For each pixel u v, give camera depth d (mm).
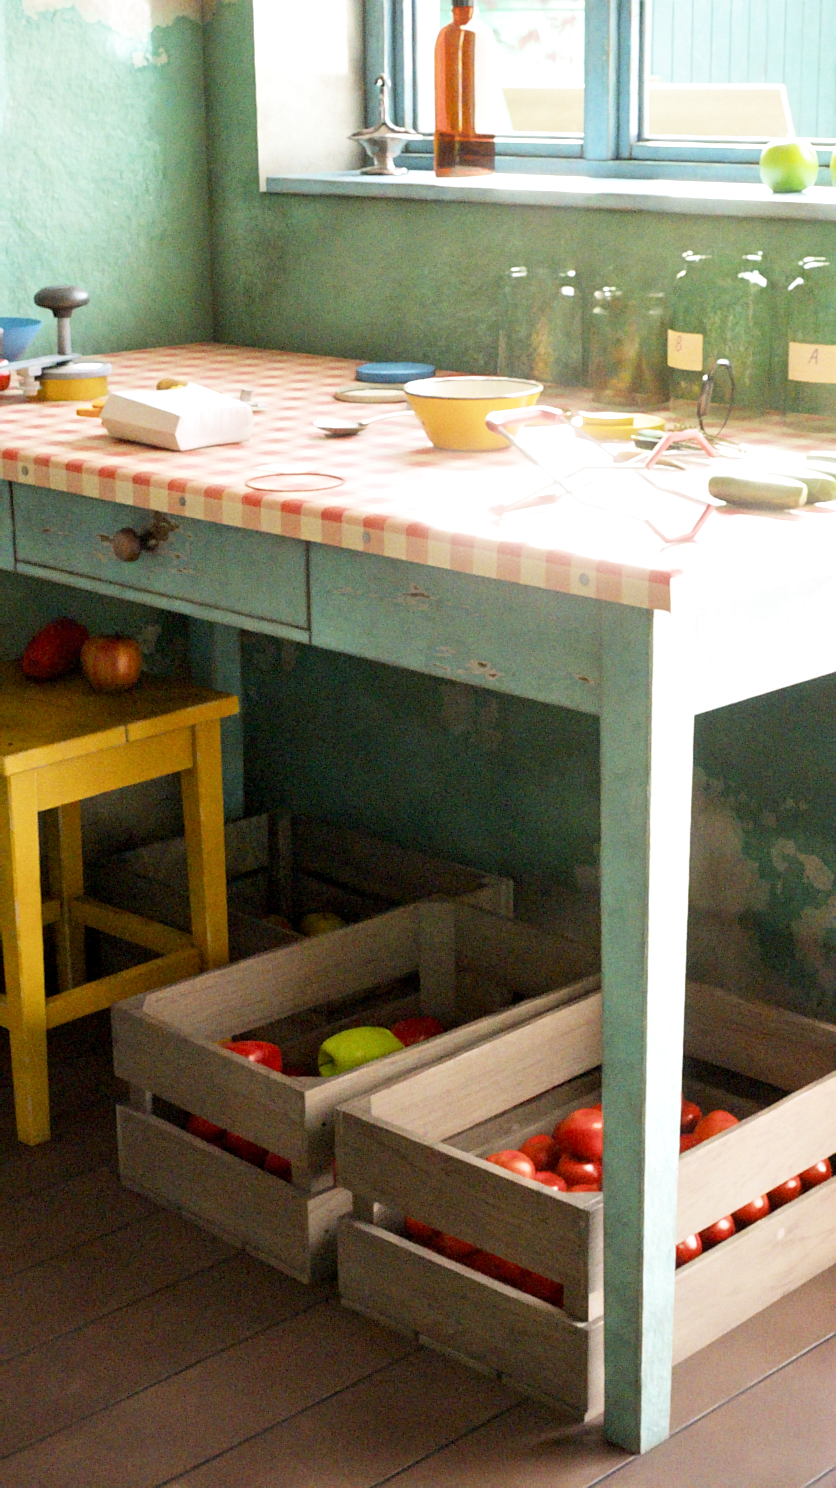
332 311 2925
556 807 2826
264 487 2043
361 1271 2184
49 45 2835
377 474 2098
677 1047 1899
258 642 3161
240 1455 1980
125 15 2903
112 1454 1984
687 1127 2375
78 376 2549
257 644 3164
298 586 2070
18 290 2871
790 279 2426
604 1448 1983
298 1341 2153
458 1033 2322
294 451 2222
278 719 3164
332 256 2905
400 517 1906
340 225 2883
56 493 2300
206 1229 2357
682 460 2149
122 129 2932
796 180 2472
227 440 2260
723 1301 2140
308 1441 1999
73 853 2849
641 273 2563
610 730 1826
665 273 2540
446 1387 2076
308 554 2056
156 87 2956
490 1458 1971
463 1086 2278
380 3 3006
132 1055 2391
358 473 2104
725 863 2653
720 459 2119
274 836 3089
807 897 2578
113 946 2925
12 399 2575
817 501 1926
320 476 2092
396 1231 2245
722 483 1930
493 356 2745
